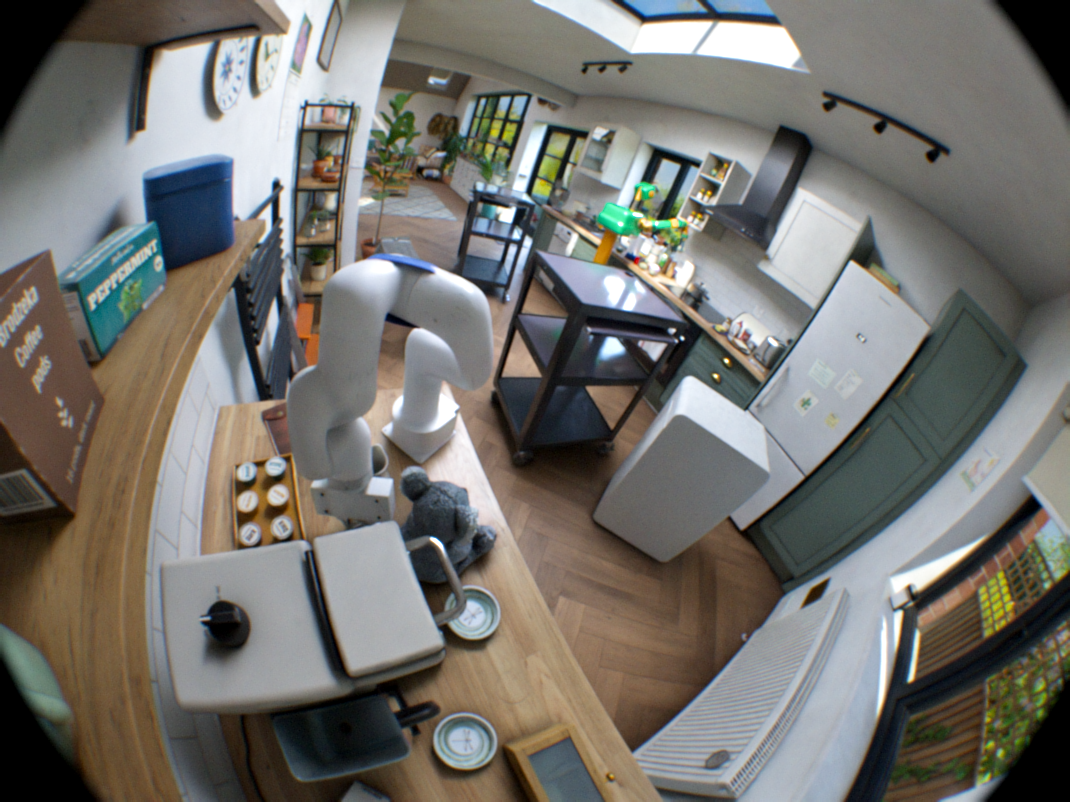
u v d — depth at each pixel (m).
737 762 0.428
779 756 0.406
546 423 1.990
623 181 3.384
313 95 1.204
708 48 1.188
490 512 0.669
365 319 0.327
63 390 0.056
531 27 1.670
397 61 5.936
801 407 1.633
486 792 0.265
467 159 6.912
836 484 1.474
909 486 1.055
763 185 1.903
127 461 0.097
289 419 0.343
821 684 0.586
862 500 1.316
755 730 0.528
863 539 1.288
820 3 0.328
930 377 0.956
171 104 0.170
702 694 1.001
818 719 0.439
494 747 0.319
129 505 0.085
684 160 2.861
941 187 0.679
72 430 0.063
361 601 0.233
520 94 5.445
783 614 1.436
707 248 2.679
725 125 2.193
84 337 0.095
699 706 0.911
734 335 2.259
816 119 1.185
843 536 1.395
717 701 0.856
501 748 0.332
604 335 1.366
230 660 0.145
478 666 0.433
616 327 1.438
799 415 1.648
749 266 2.362
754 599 1.637
